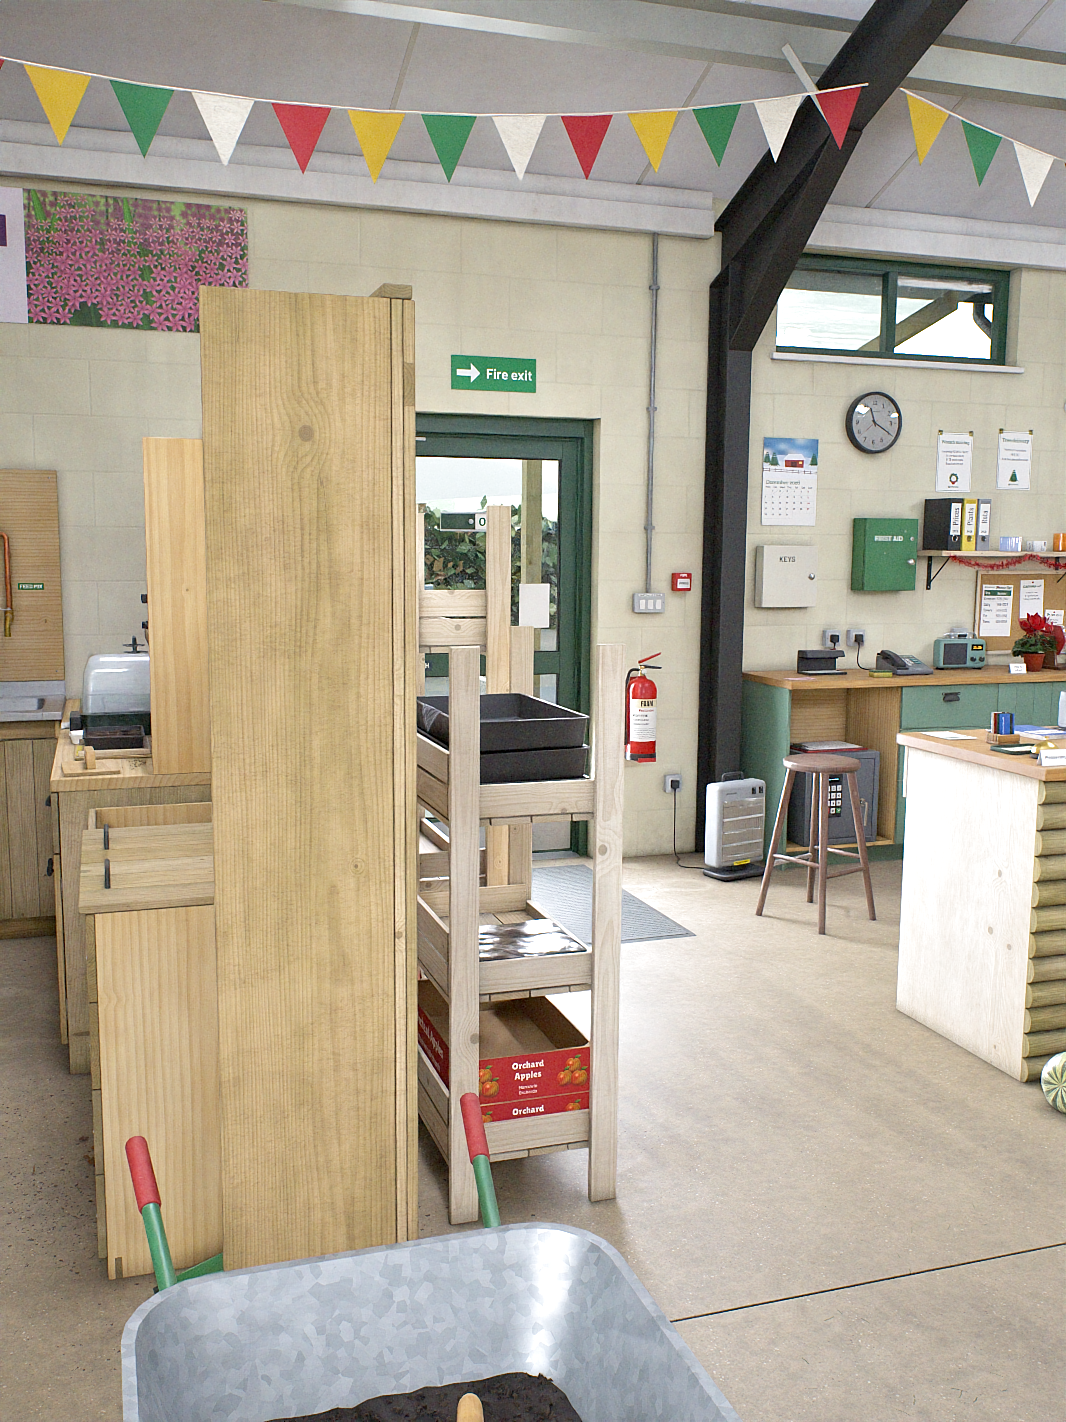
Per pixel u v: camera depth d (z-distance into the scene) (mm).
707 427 6132
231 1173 2018
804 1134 3346
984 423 6627
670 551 6170
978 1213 2956
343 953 2029
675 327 6030
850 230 6165
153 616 3592
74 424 5267
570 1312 1667
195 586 3617
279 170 5317
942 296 6762
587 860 6232
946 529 6396
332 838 1999
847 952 4850
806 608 6442
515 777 2883
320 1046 2037
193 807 3635
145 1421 1359
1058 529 6857
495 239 5711
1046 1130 3380
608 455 6008
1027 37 5181
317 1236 2077
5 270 5109
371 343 1920
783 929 5135
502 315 5765
